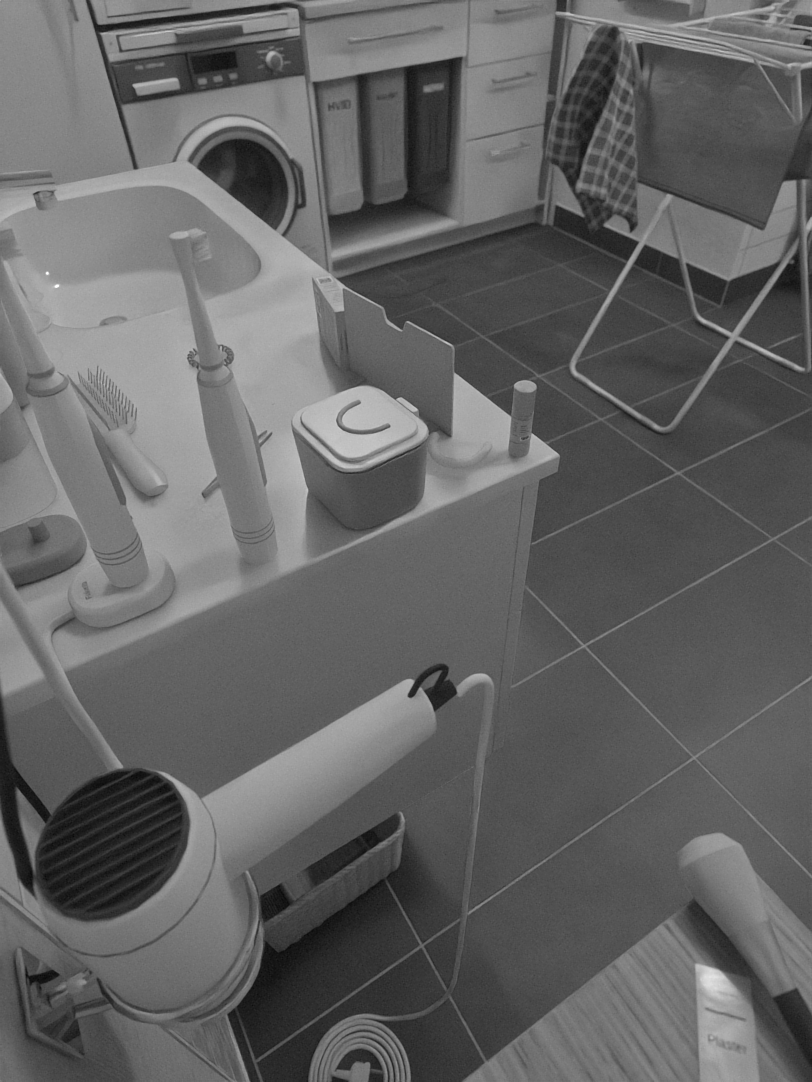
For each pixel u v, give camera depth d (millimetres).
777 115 1506
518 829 1219
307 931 1099
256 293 833
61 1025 370
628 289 2682
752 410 2087
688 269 2612
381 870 1129
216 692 551
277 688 590
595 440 2009
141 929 296
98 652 459
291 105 2296
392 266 2908
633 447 1980
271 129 2311
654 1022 314
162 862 306
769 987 309
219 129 2186
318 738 369
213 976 363
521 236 3085
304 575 516
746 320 1847
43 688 450
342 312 656
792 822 1213
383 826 1170
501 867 1175
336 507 523
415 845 1206
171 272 1160
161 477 573
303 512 550
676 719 1362
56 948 431
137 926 294
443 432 620
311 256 2647
